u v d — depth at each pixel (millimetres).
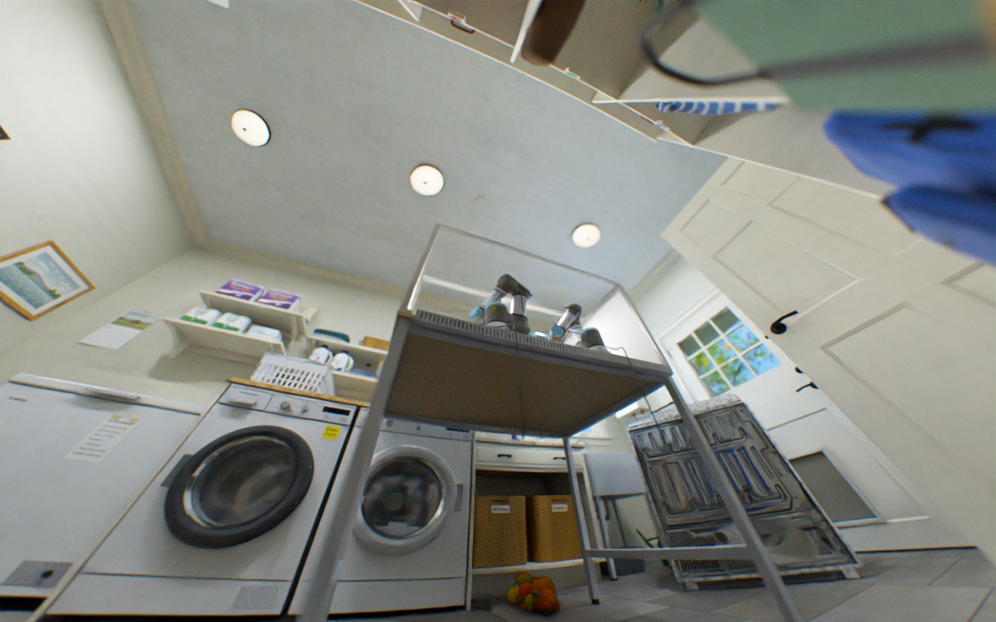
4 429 851
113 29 1381
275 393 1323
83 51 1305
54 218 1452
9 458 807
